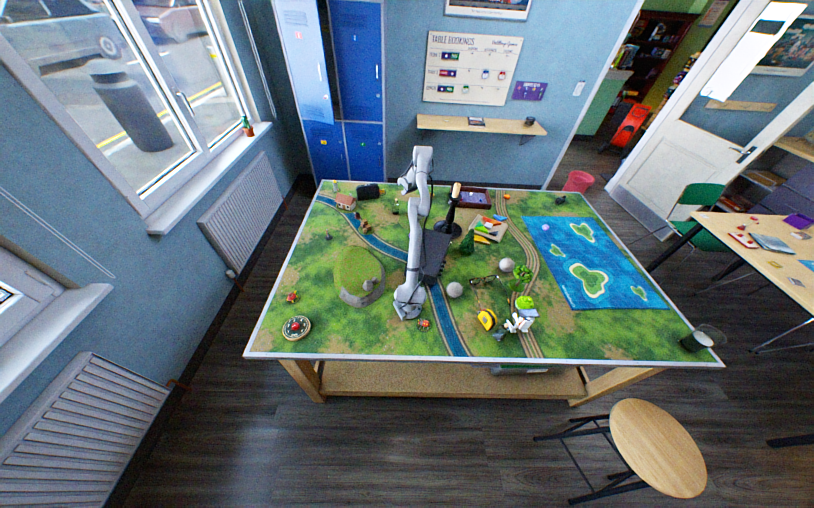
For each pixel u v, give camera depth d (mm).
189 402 1573
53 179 970
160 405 1403
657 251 2777
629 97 6033
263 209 2373
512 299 1151
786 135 2936
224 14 1841
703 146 2484
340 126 2440
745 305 2330
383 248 1328
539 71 2492
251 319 1973
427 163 956
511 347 994
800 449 1578
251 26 2167
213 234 1749
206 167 1780
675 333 1076
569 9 2170
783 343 2082
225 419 1523
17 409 900
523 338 1023
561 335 1041
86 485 1069
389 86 2586
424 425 1557
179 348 1568
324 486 1345
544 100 2677
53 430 958
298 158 3150
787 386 1842
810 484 1462
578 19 2216
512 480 1403
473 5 2142
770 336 2120
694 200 2342
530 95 2626
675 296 2358
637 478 1438
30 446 898
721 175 2362
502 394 1504
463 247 1305
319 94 2152
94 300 1041
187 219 1590
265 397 1614
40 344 906
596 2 2139
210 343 1821
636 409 1084
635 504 1363
